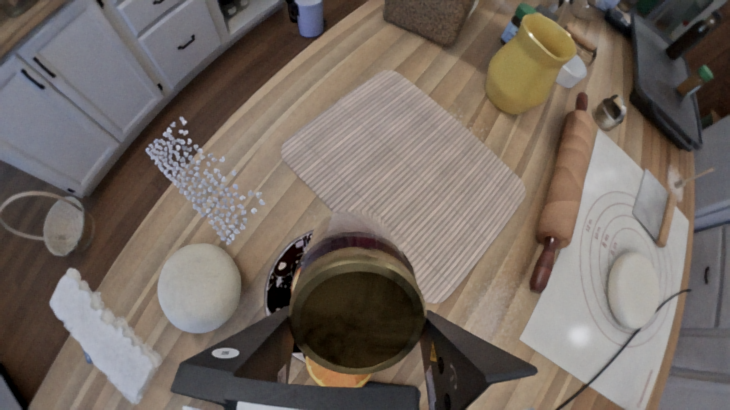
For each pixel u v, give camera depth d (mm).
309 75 470
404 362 345
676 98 539
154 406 281
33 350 880
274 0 1586
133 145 1322
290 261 328
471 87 499
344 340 143
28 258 1025
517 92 421
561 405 333
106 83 929
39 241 1068
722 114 1466
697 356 876
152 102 1233
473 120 474
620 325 381
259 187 399
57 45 643
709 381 747
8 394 681
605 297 395
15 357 840
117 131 1117
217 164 403
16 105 603
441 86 490
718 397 670
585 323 379
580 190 392
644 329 382
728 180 1032
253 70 1544
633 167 494
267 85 456
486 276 392
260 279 360
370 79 472
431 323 139
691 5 2108
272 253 373
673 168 522
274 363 111
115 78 959
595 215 442
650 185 482
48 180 868
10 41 477
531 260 406
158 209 371
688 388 827
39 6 511
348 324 142
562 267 405
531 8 462
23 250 1032
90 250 1113
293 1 1512
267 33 1654
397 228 396
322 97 457
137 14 866
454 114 473
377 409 62
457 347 101
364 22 529
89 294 200
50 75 657
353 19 529
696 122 522
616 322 383
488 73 457
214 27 1296
